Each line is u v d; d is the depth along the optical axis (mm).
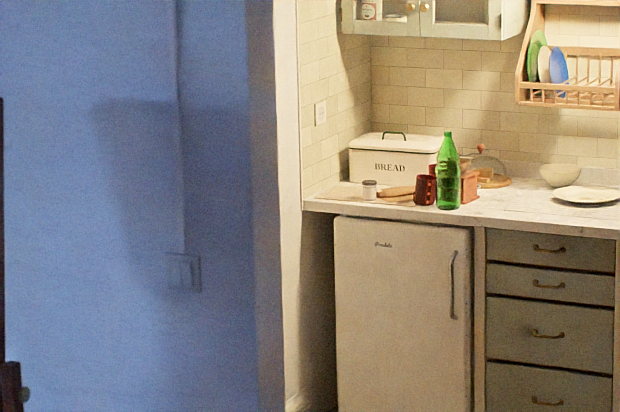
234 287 3566
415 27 5767
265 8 3471
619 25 5757
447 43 6059
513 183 5947
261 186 3526
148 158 3586
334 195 5808
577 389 5532
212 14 3430
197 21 3450
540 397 5600
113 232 3674
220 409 3659
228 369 3624
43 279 3793
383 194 5755
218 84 3463
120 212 3653
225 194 3520
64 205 3716
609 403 5493
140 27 3515
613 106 5836
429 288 5648
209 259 3578
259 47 3461
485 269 5582
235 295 3570
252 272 3537
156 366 3709
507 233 5511
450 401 5716
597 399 5509
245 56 3419
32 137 3711
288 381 5809
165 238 3616
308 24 5696
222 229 3545
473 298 5651
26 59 3667
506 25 5666
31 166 3732
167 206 3593
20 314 3848
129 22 3525
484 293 5597
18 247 3804
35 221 3764
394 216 5633
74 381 3824
